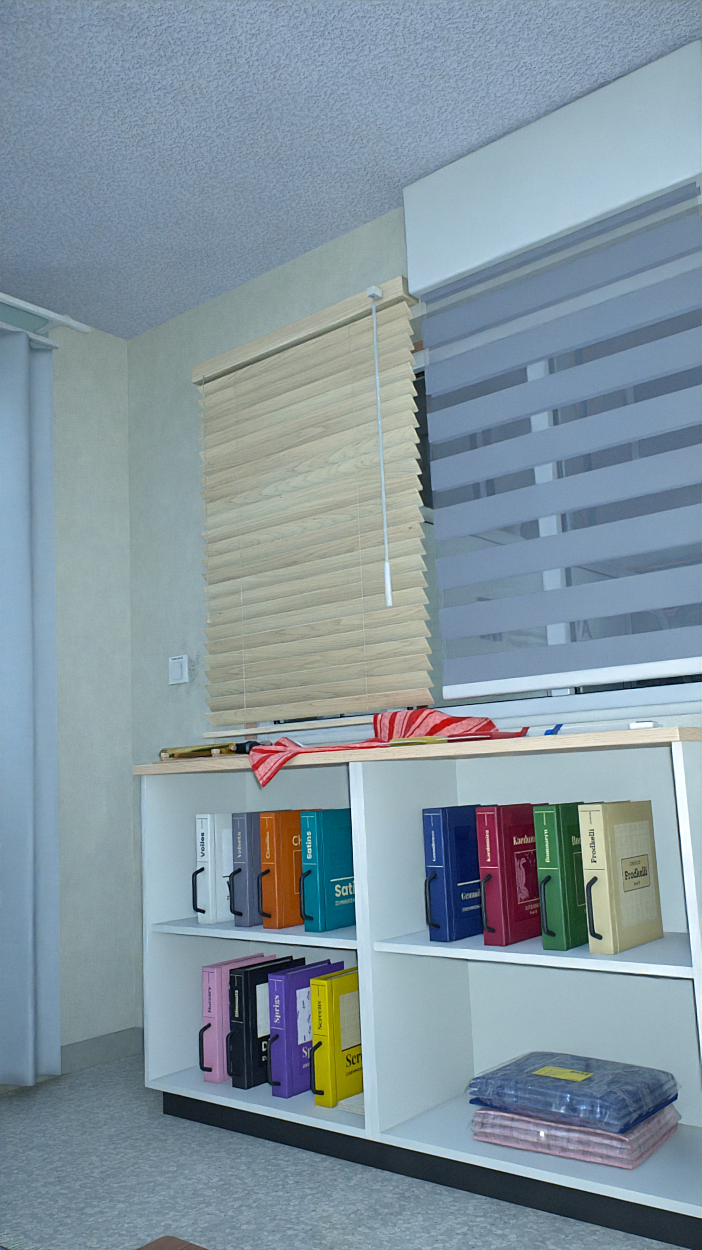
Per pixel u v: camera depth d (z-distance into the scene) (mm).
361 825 2141
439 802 2358
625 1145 1793
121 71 2175
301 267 2957
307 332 2806
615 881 1870
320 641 2701
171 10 2012
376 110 2339
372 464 2657
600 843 1862
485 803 2369
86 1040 2967
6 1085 2755
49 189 2585
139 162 2491
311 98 2288
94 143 2411
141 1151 2246
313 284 2919
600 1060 2060
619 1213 1752
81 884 3037
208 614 2950
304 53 2146
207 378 3074
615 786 2168
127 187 2592
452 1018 2284
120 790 3194
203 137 2407
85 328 2989
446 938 2055
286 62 2171
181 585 3168
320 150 2477
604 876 1851
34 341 3048
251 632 2898
